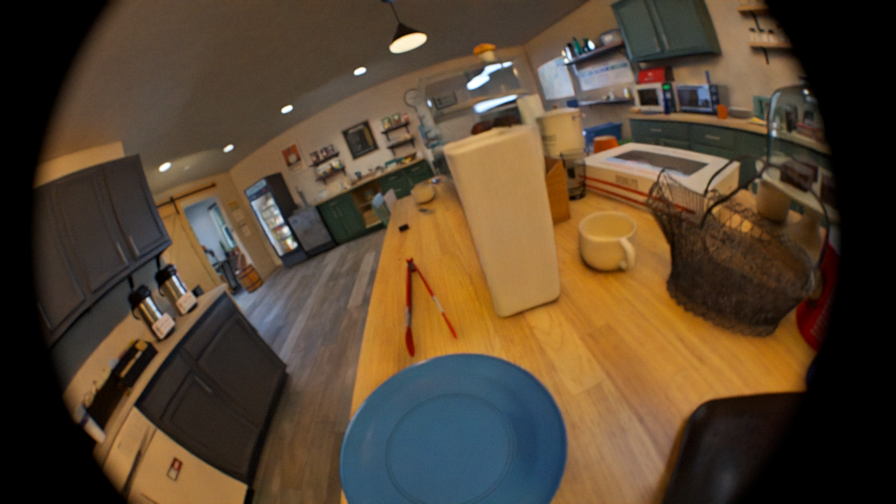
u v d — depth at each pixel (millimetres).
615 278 275
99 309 405
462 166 223
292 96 2445
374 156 4173
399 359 300
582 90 2783
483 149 217
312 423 1098
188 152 1851
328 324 2073
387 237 759
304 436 1009
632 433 112
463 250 511
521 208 242
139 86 493
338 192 3764
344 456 149
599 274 296
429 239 627
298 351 1814
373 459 150
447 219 712
